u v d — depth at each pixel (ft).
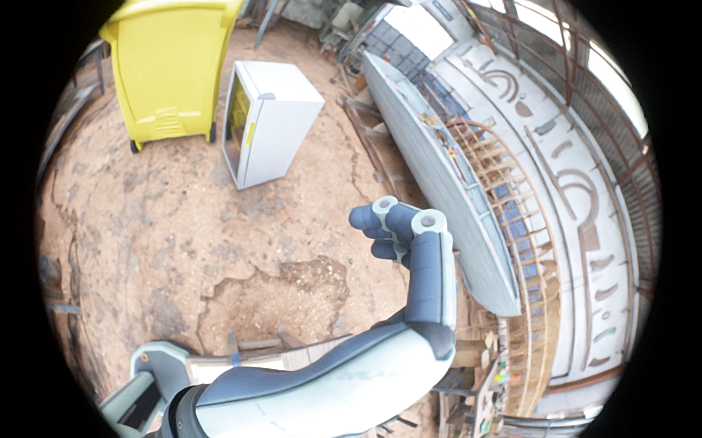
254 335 3.189
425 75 25.724
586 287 6.556
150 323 1.906
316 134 6.770
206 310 2.849
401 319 0.262
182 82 1.992
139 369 0.967
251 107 2.264
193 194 3.484
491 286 5.439
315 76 8.920
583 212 7.954
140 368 1.001
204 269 3.151
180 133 3.010
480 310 9.374
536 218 13.099
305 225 5.055
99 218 1.551
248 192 4.409
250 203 4.345
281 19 12.258
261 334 3.279
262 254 4.080
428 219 0.196
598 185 5.962
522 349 5.778
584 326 5.440
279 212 4.742
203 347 2.458
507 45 10.849
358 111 9.464
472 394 3.392
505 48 11.819
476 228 4.955
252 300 3.520
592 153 6.013
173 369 1.463
